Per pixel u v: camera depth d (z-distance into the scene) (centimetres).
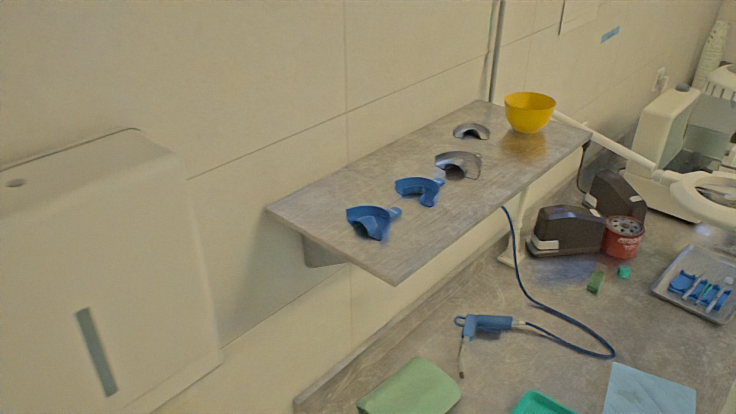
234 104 71.1
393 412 105.6
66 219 47.9
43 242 47.1
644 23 180.5
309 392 106.9
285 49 74.0
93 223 49.9
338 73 83.2
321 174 88.7
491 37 112.3
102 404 58.0
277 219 80.1
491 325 129.9
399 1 87.5
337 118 86.7
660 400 113.1
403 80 95.7
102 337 55.0
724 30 233.9
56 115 55.4
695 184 112.5
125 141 56.4
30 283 47.5
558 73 143.7
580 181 184.1
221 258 79.1
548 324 131.7
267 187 80.8
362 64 86.4
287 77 76.1
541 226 149.9
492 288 142.7
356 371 116.7
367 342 117.8
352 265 104.7
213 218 75.3
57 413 54.3
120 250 52.9
